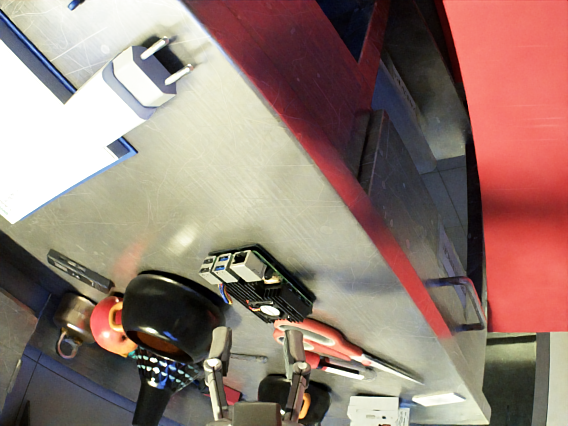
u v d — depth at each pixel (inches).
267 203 10.60
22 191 12.55
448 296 18.44
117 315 18.68
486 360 74.12
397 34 30.10
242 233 12.11
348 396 24.65
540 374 49.69
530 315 19.07
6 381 16.81
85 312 21.98
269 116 8.10
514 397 66.15
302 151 8.75
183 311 15.30
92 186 12.06
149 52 6.55
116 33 6.90
